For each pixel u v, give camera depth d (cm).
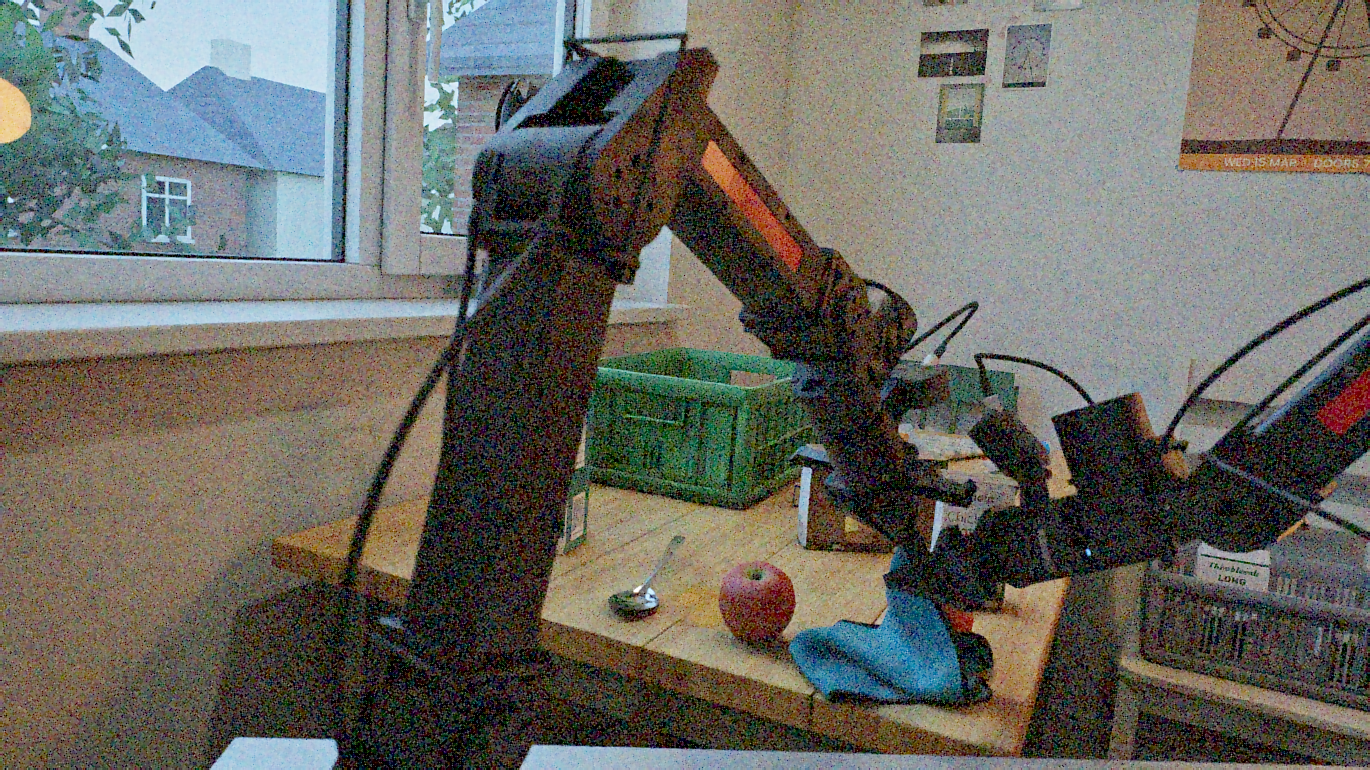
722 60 189.8
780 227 56.5
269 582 104.1
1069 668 206.3
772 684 74.6
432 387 33.4
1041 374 203.5
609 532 111.0
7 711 80.7
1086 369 199.4
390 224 133.6
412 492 123.2
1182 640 152.9
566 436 44.0
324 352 107.0
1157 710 152.4
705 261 57.6
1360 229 175.9
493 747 41.2
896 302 68.0
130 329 82.3
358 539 31.3
